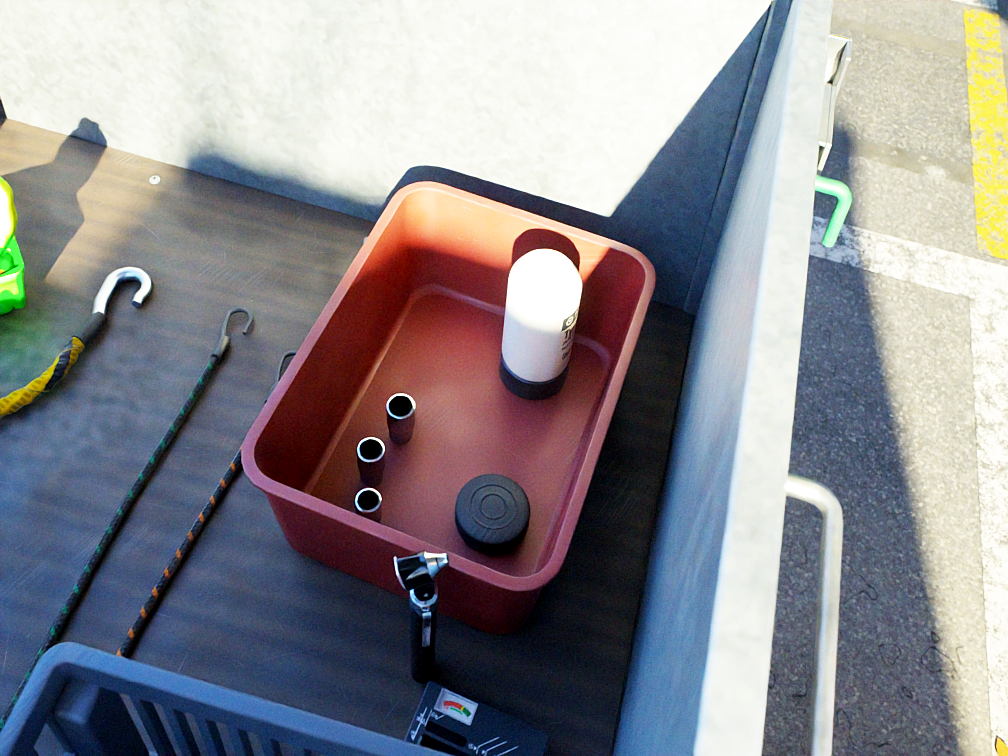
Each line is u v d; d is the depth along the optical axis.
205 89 0.994
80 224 1.017
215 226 1.028
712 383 0.645
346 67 0.922
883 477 1.420
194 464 0.849
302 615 0.771
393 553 0.720
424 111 0.929
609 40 0.821
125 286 0.969
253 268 0.995
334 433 0.869
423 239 0.952
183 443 0.861
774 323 0.498
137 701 0.575
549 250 0.850
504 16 0.835
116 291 0.964
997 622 1.289
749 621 0.397
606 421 0.765
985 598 1.309
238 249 1.010
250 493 0.835
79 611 0.761
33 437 0.855
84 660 0.559
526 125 0.905
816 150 0.588
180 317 0.949
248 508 0.826
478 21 0.846
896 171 1.853
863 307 1.627
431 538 0.815
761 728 0.371
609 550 0.824
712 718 0.371
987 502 1.404
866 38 2.126
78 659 0.559
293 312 0.963
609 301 0.921
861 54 2.087
